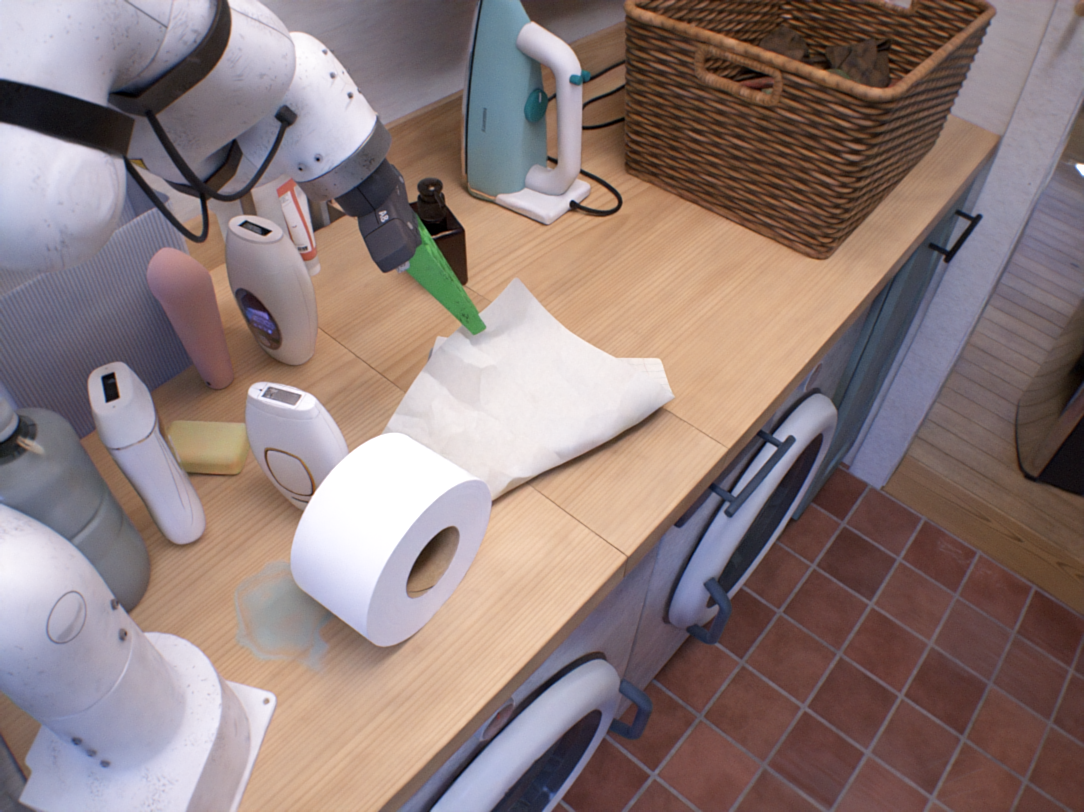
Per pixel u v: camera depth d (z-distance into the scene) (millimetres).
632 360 761
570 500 688
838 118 795
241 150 497
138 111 355
